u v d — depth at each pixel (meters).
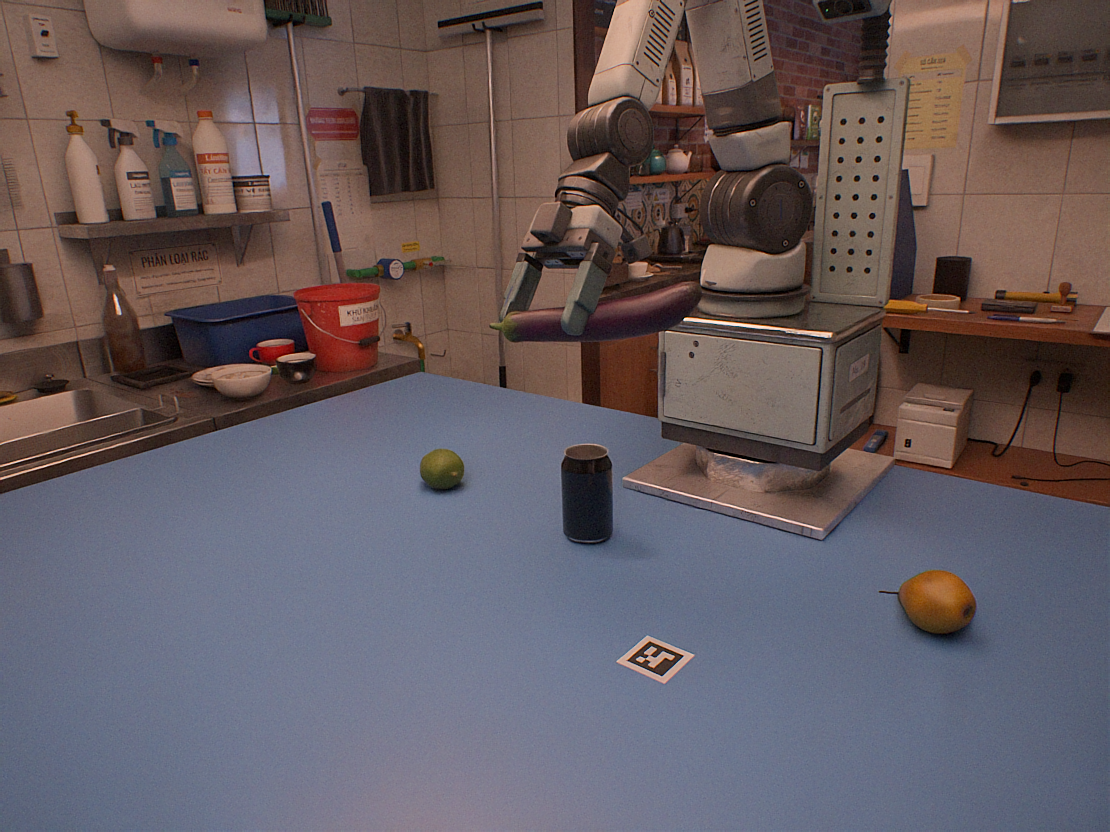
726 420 1.074
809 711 0.677
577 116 0.852
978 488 1.110
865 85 1.028
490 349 2.968
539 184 2.620
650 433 1.386
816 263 1.132
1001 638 0.768
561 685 0.723
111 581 0.942
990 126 1.793
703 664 0.746
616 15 0.862
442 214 2.931
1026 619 0.797
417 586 0.905
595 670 0.743
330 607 0.868
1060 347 1.826
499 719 0.682
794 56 5.308
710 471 1.123
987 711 0.668
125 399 1.814
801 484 1.083
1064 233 1.762
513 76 2.566
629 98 0.819
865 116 1.041
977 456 1.882
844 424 1.037
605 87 0.837
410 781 0.616
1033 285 1.826
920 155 1.871
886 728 0.653
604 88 0.838
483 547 0.992
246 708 0.707
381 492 1.174
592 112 0.830
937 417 1.791
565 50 2.421
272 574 0.944
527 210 2.680
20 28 1.802
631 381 3.157
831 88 1.056
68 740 0.675
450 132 2.798
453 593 0.887
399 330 2.873
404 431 1.446
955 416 1.768
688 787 0.600
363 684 0.735
